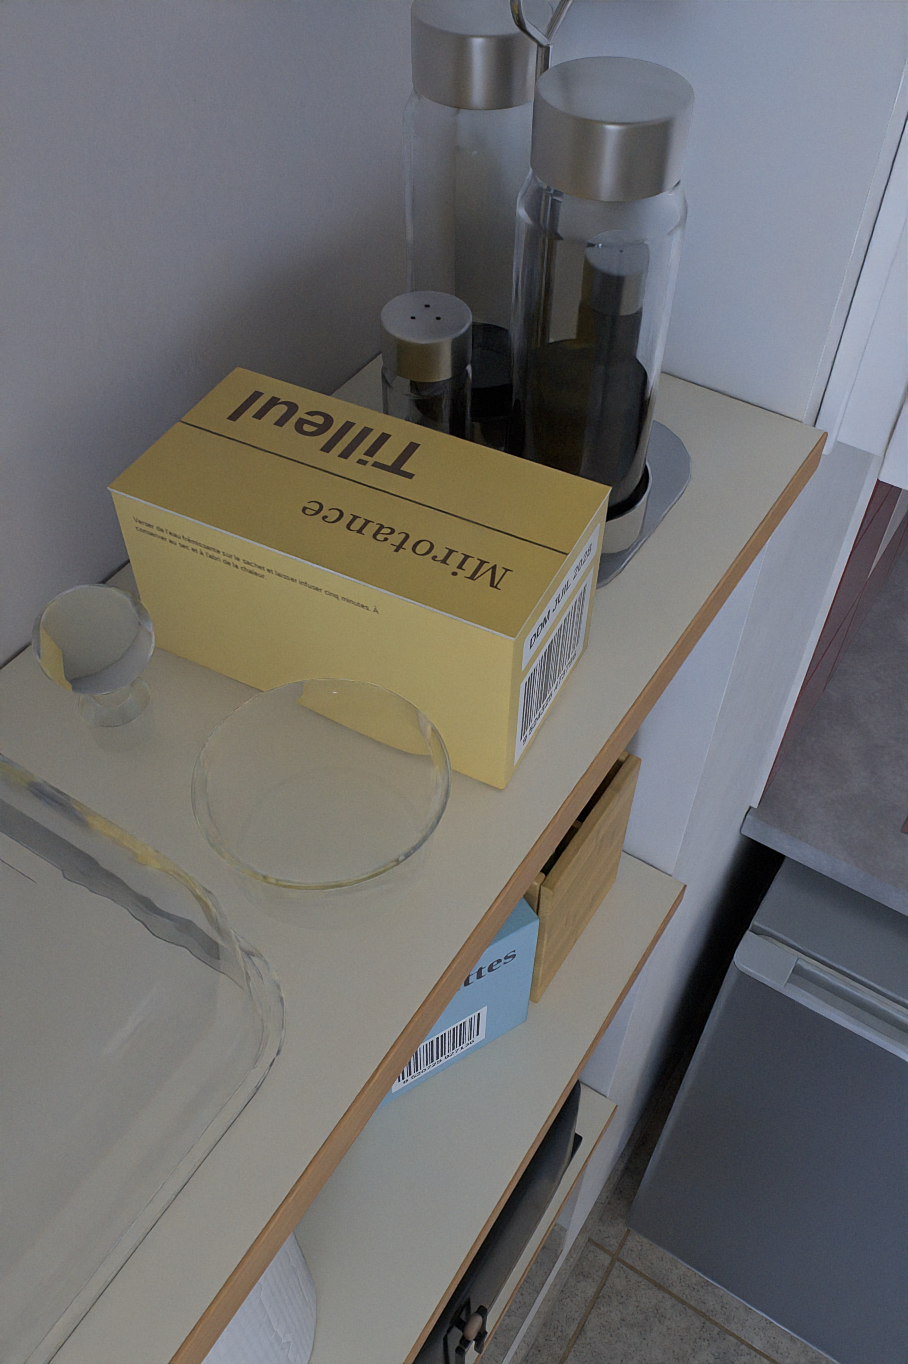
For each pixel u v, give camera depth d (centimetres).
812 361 47.1
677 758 68.7
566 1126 87.8
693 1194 143.2
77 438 38.3
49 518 38.8
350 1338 59.2
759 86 41.3
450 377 39.1
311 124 41.7
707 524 44.8
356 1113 30.2
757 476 46.7
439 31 35.2
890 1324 135.9
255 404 37.6
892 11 37.5
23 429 36.2
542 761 37.3
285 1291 48.7
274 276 43.6
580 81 32.8
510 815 35.9
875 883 101.0
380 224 48.1
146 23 33.6
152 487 34.8
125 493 34.6
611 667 40.0
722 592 43.3
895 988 101.6
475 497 34.7
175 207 37.7
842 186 41.9
